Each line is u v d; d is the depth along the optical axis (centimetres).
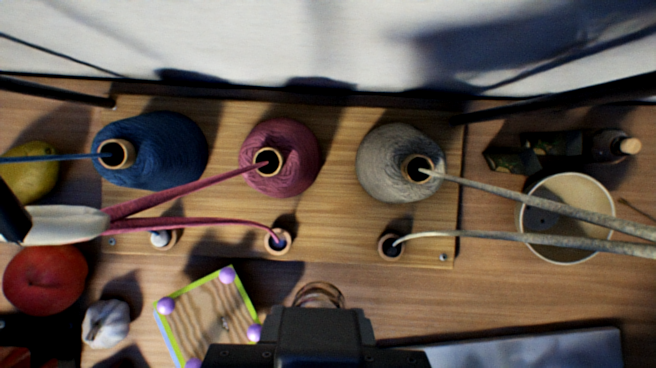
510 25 26.1
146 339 61.0
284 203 57.5
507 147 53.4
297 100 58.1
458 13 24.2
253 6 24.6
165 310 50.7
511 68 39.1
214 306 53.2
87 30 32.7
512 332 60.5
